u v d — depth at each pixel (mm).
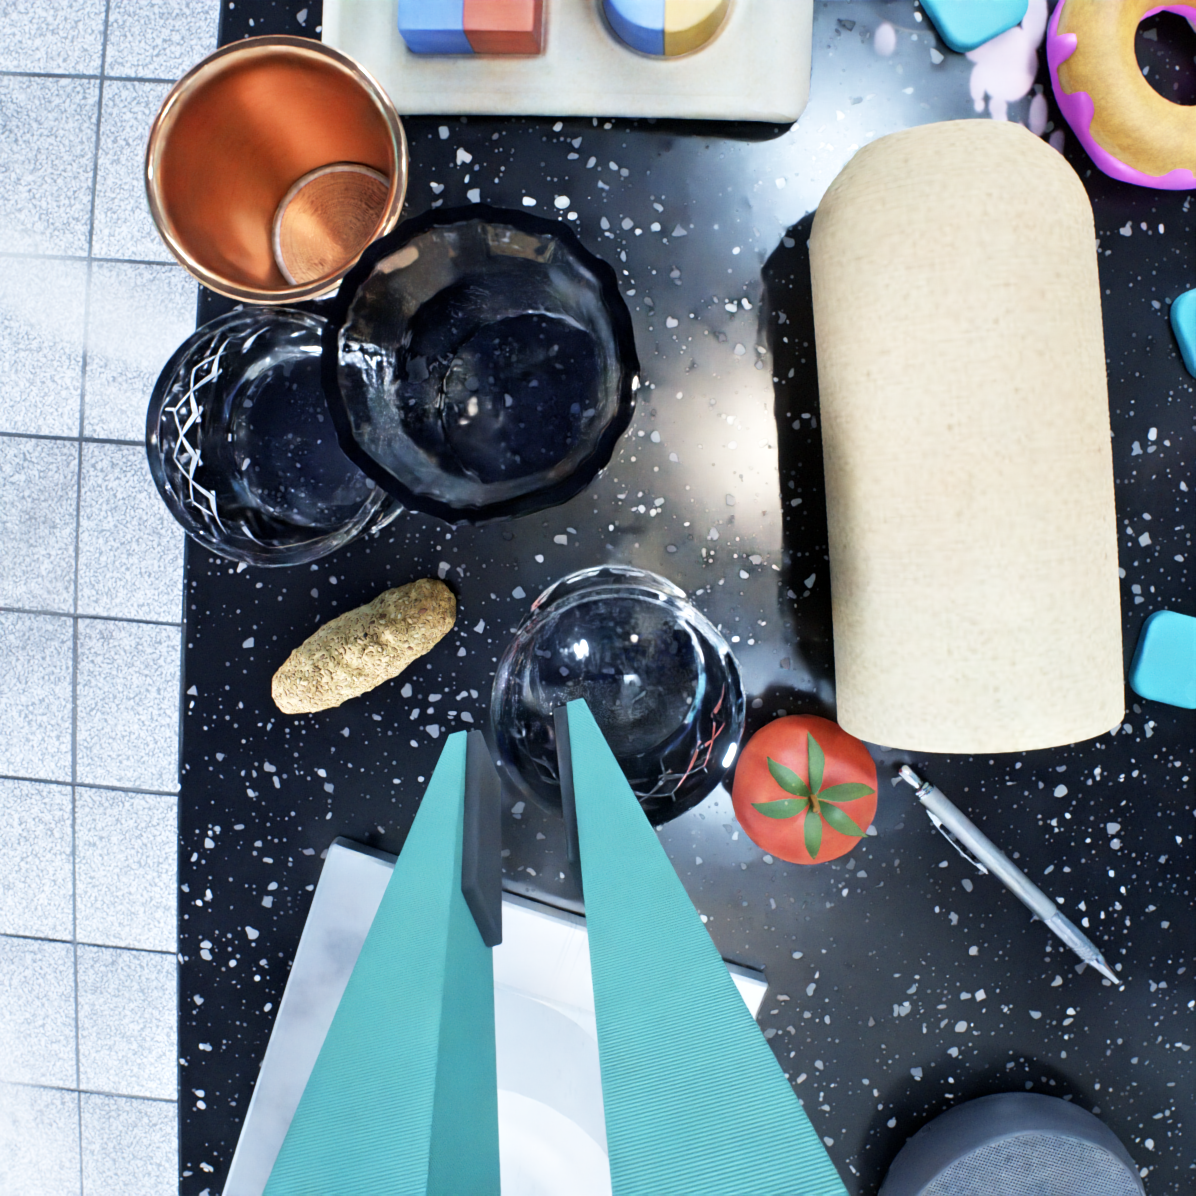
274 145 374
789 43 394
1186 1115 469
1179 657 435
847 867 450
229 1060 454
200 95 317
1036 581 334
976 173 324
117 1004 1266
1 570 1200
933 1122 455
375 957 104
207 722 436
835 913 452
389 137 316
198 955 448
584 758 129
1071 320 332
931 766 446
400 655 414
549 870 447
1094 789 449
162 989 1265
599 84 397
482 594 432
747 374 425
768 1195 69
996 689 338
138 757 1230
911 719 352
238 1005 451
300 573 430
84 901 1249
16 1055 1271
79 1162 1293
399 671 421
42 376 1175
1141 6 380
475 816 126
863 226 341
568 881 448
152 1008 1268
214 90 319
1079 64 383
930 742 348
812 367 425
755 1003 443
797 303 422
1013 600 334
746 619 436
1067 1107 447
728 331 423
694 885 449
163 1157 1292
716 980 89
